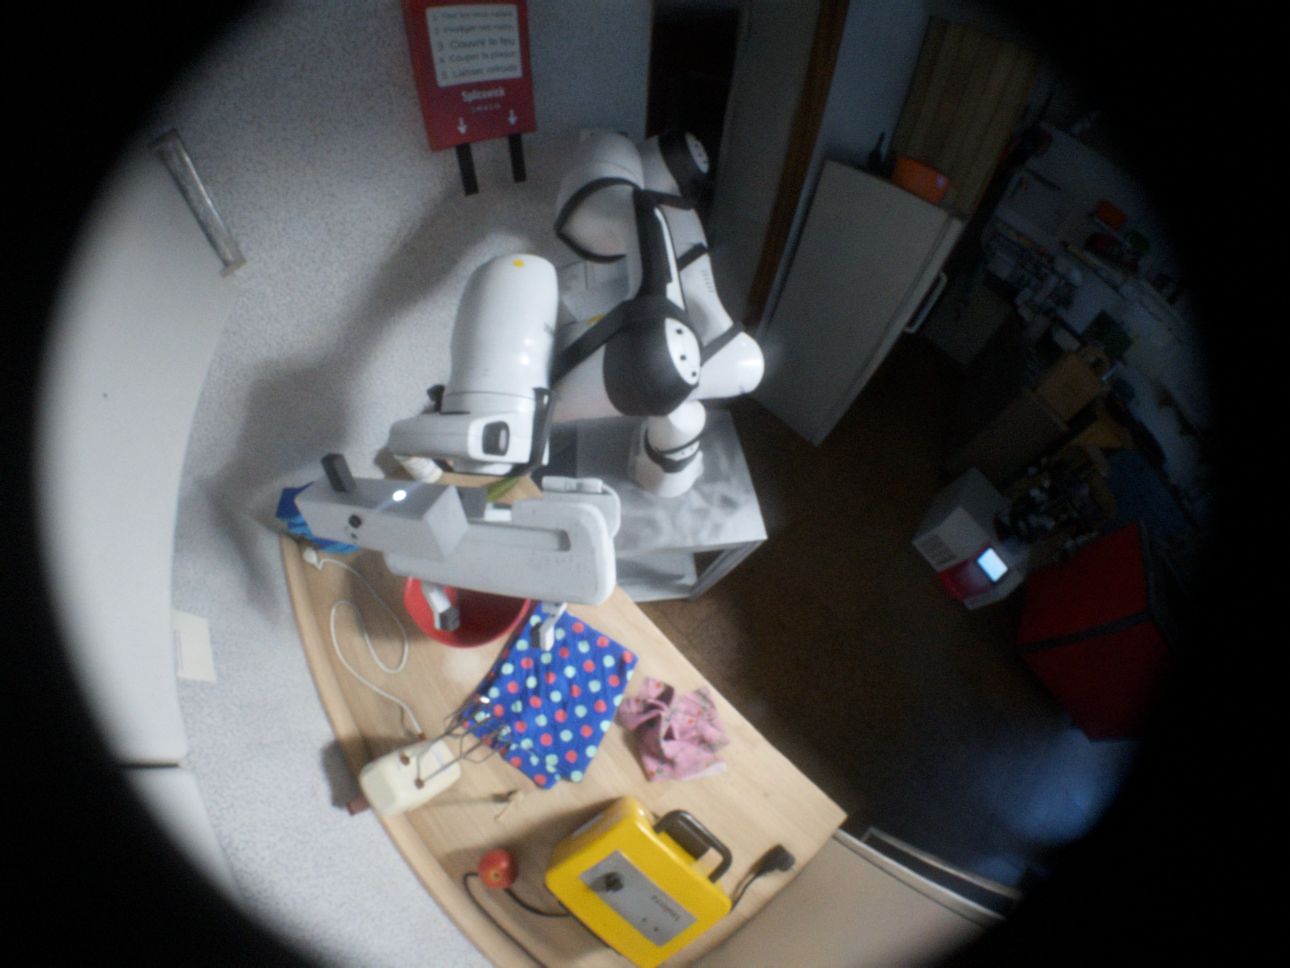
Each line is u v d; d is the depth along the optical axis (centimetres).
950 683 110.3
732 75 91.2
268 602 41.7
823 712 111.9
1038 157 95.7
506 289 22.2
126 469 7.4
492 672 49.9
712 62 183.4
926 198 78.4
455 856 30.8
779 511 167.8
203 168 15.1
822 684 119.0
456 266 53.1
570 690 48.8
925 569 146.6
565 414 31.9
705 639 132.7
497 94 32.0
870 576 146.4
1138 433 104.2
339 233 35.1
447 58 24.1
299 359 42.1
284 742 26.2
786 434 197.1
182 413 13.3
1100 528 149.5
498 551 23.2
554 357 28.2
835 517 165.8
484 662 51.2
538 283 23.9
